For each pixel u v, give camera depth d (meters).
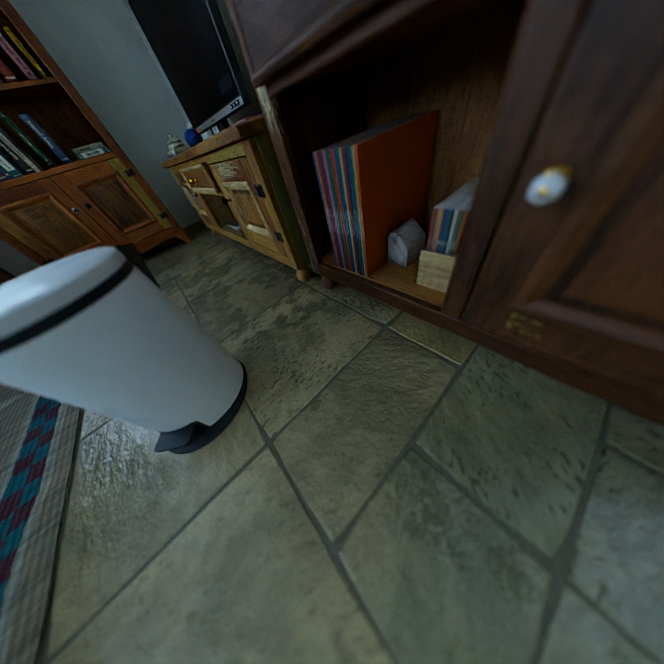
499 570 0.285
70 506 0.482
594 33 0.158
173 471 0.482
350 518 0.357
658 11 0.139
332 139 0.593
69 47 1.225
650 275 0.211
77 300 0.278
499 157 0.237
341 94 0.554
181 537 0.393
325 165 0.464
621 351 0.266
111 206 1.431
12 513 0.496
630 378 0.276
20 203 1.191
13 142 1.165
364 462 0.407
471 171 0.529
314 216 0.666
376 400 0.486
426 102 0.510
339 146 0.425
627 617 0.243
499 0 0.344
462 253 0.336
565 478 0.330
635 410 0.295
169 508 0.431
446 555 0.305
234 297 0.974
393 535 0.331
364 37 0.259
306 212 0.607
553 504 0.315
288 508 0.386
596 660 0.230
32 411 0.735
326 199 0.529
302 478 0.413
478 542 0.306
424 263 0.481
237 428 0.518
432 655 0.254
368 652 0.266
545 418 0.389
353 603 0.295
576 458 0.343
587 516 0.299
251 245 1.100
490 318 0.372
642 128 0.164
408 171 0.514
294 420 0.499
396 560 0.313
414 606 0.281
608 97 0.170
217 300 0.992
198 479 0.457
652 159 0.176
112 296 0.313
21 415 0.736
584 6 0.156
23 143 1.246
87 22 1.228
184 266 1.430
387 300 0.565
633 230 0.203
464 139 0.501
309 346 0.652
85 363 0.302
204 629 0.310
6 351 0.250
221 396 0.516
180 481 0.463
